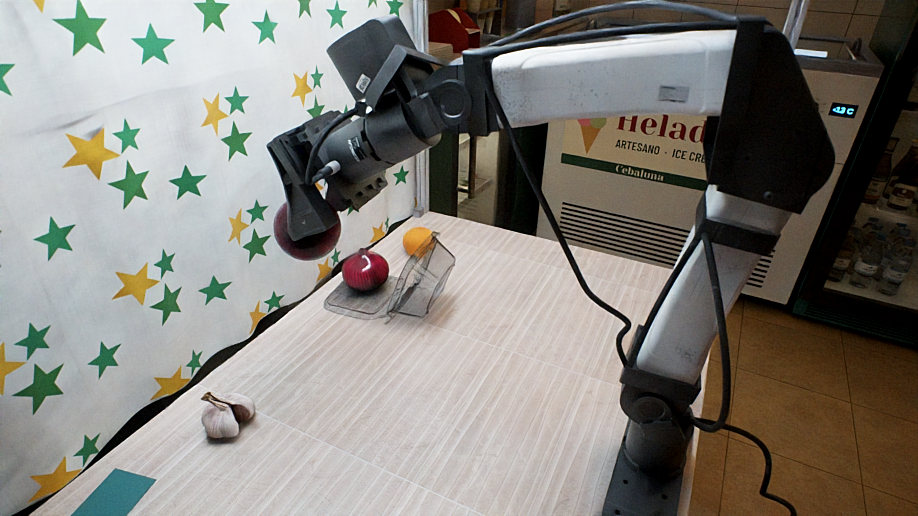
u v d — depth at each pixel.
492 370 0.734
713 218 0.429
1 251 0.466
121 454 0.602
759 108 0.364
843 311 1.935
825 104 1.656
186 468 0.589
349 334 0.793
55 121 0.490
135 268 0.592
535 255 1.004
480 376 0.724
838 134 1.675
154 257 0.611
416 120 0.485
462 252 1.007
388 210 1.068
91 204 0.537
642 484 0.573
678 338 0.495
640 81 0.402
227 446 0.615
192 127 0.614
